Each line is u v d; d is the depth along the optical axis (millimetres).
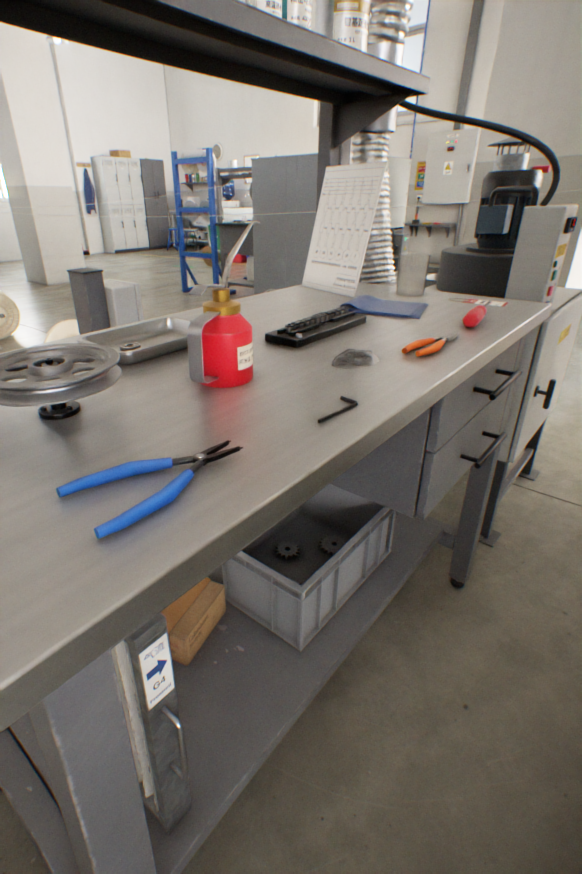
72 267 6552
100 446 468
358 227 1118
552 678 1128
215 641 1004
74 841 412
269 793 918
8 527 354
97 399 578
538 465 2004
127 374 659
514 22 2369
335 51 788
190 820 721
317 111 8395
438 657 1179
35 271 6457
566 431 2287
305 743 998
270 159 2965
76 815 361
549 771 953
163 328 860
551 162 1156
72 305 5155
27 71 5545
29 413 543
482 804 902
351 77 971
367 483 901
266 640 1005
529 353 1297
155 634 554
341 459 461
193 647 958
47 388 469
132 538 341
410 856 835
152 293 5740
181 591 328
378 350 747
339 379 631
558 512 1708
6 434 495
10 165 5927
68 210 6300
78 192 9430
